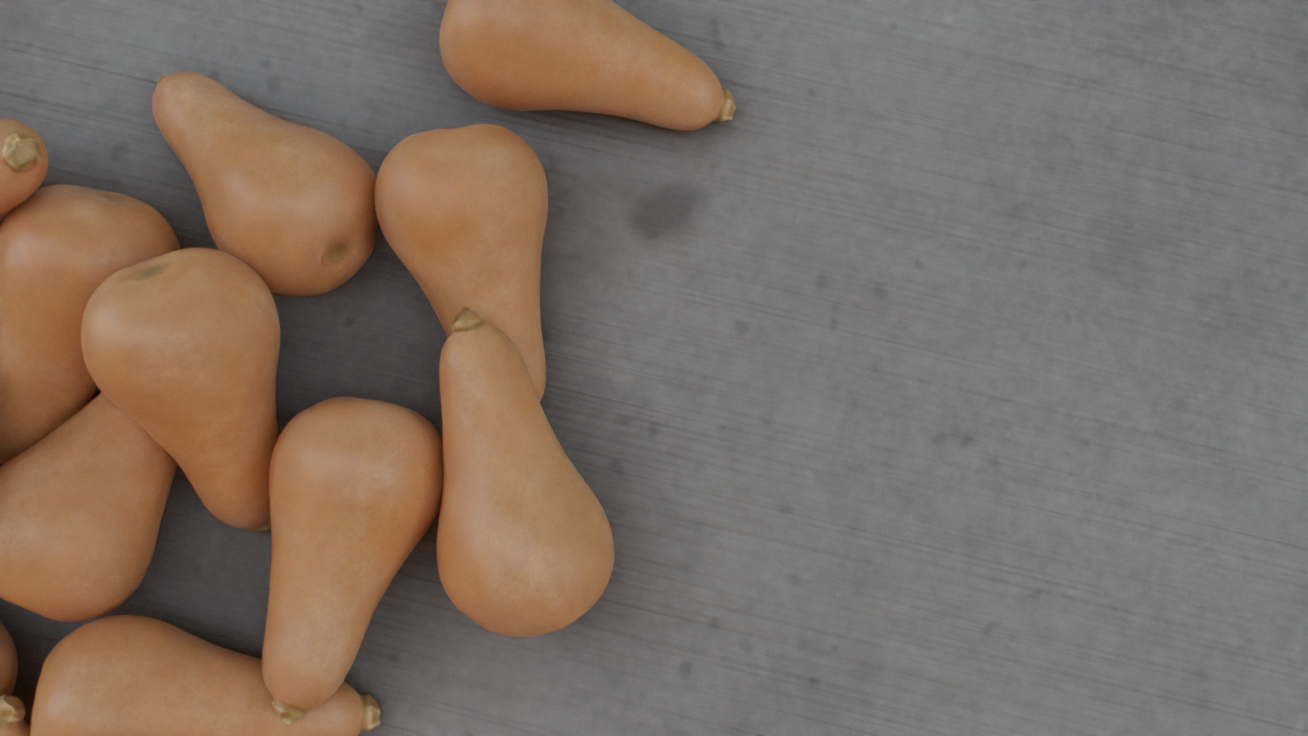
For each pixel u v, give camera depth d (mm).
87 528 454
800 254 522
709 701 499
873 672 499
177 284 431
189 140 490
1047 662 499
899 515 507
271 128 478
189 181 530
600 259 523
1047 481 508
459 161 461
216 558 509
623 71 491
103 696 439
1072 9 534
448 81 534
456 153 463
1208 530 505
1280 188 522
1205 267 518
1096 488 507
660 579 505
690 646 502
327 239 470
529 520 444
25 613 507
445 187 459
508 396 453
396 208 465
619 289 521
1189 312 516
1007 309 517
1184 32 532
